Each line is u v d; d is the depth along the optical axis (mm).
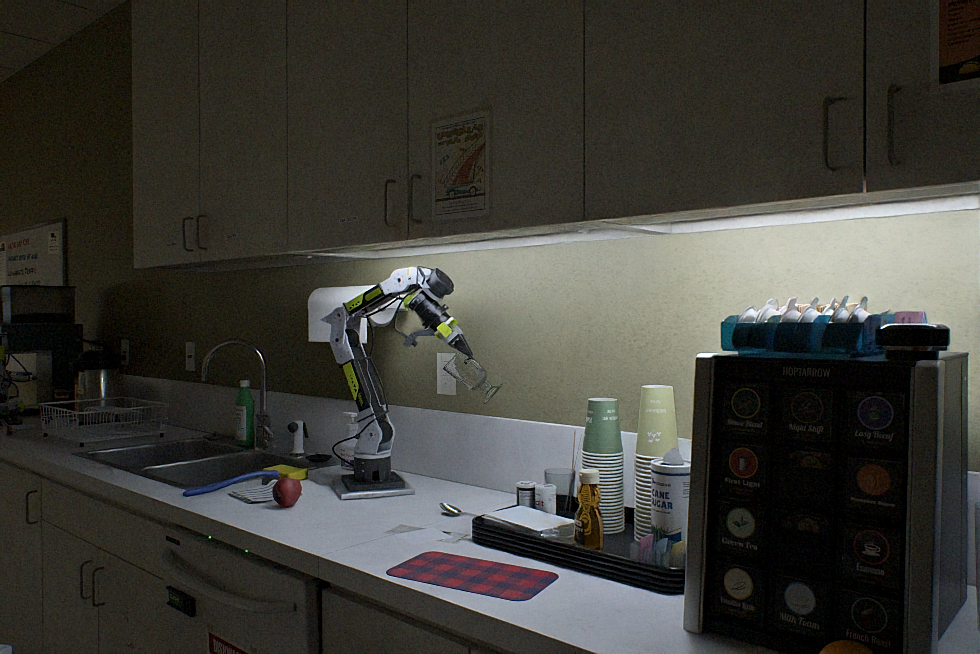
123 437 2684
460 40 1613
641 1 1322
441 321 1843
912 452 906
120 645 2050
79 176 3805
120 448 2566
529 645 1076
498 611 1142
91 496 2190
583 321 1779
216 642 1655
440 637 1223
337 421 2380
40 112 4165
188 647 1750
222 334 2885
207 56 2330
